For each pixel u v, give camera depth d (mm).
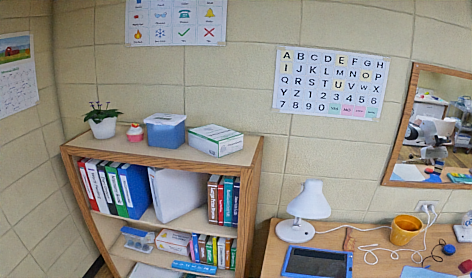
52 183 1230
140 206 1119
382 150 1079
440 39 833
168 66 1060
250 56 997
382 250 1045
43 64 1063
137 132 1011
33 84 1024
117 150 947
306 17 899
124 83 1121
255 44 974
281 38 949
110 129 1039
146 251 1320
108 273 1593
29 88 1005
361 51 921
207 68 1042
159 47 1029
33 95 1038
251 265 1523
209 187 1025
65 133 1299
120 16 987
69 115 1243
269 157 1173
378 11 839
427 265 915
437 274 849
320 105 1035
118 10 975
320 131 1087
